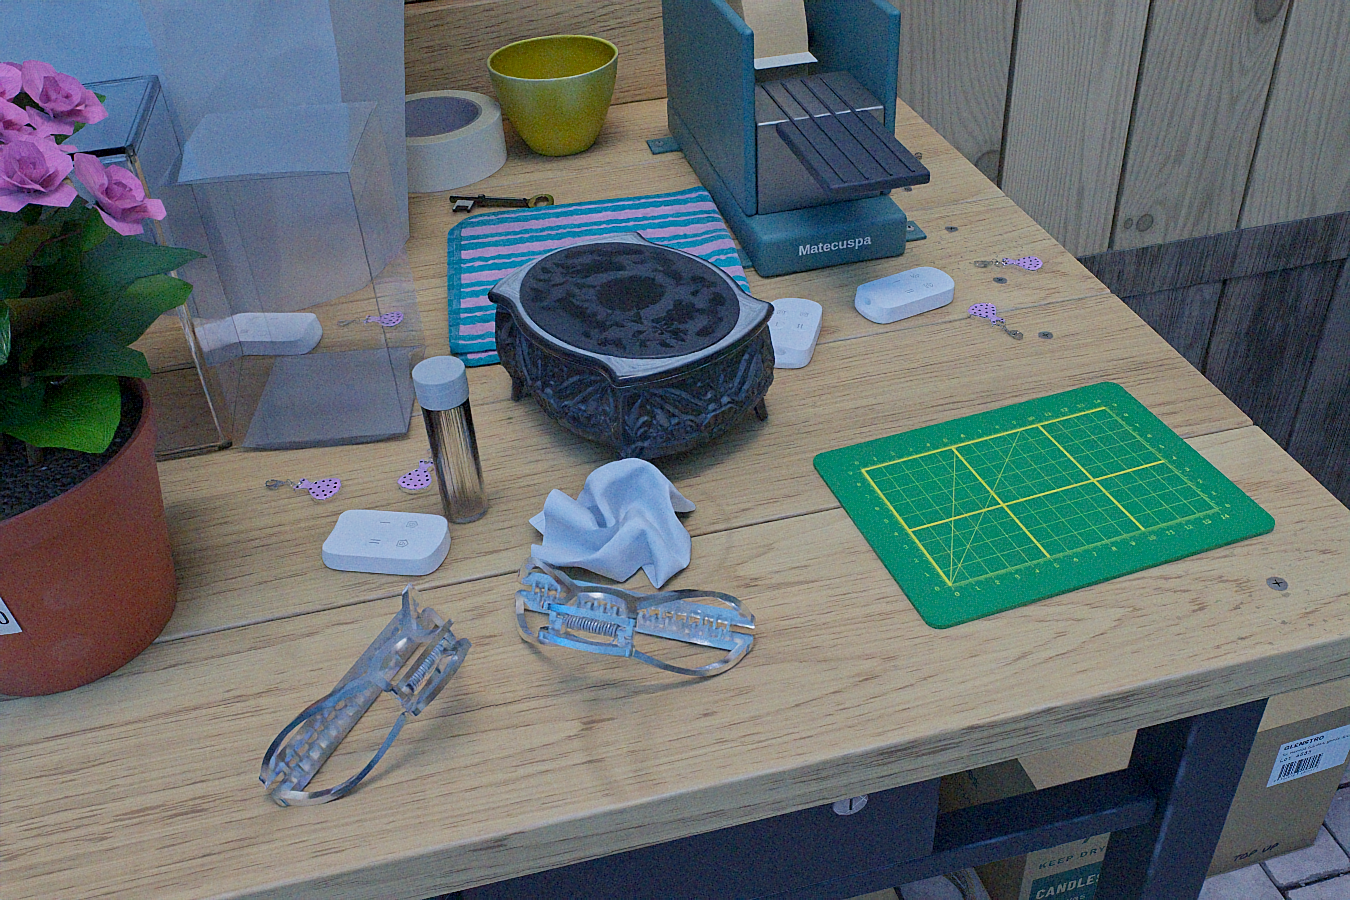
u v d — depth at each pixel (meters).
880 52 0.753
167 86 0.654
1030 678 0.500
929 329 0.720
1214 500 0.578
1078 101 1.183
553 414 0.629
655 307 0.616
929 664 0.509
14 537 0.457
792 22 0.813
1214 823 0.648
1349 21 1.201
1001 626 0.524
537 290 0.637
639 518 0.557
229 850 0.454
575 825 0.461
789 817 0.566
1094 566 0.546
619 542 0.550
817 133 0.731
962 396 0.663
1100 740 1.264
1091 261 1.294
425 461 0.638
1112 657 0.506
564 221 0.841
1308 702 1.289
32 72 0.448
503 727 0.495
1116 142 1.220
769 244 0.764
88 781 0.484
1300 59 1.213
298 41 0.676
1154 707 0.505
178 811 0.470
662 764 0.475
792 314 0.719
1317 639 0.508
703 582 0.557
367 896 0.457
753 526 0.586
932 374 0.682
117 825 0.466
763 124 0.749
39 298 0.419
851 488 0.600
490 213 0.858
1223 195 1.288
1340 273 1.394
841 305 0.748
